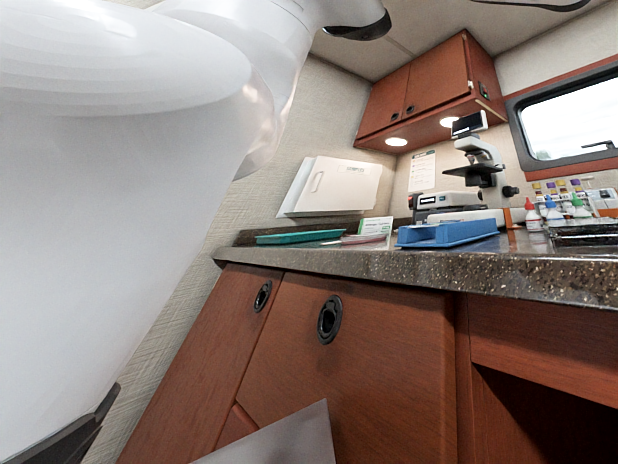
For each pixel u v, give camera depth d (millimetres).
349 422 210
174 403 400
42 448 77
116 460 429
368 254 270
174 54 97
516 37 1226
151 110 92
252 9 204
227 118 120
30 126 76
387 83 1310
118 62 84
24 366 77
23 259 80
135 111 89
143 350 497
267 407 275
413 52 1274
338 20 314
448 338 206
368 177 1052
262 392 293
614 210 414
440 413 174
